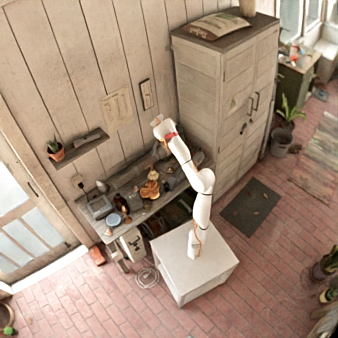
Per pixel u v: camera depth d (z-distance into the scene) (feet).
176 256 5.227
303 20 9.025
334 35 10.418
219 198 8.176
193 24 4.950
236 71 4.777
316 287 4.816
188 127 6.664
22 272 7.354
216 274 4.657
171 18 5.088
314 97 10.215
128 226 5.519
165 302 6.172
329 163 7.541
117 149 6.250
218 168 6.594
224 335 4.935
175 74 6.017
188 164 3.860
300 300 4.782
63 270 7.591
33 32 3.816
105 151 6.065
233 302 5.576
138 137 6.438
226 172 7.104
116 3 4.283
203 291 5.750
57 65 4.353
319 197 6.806
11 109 4.300
